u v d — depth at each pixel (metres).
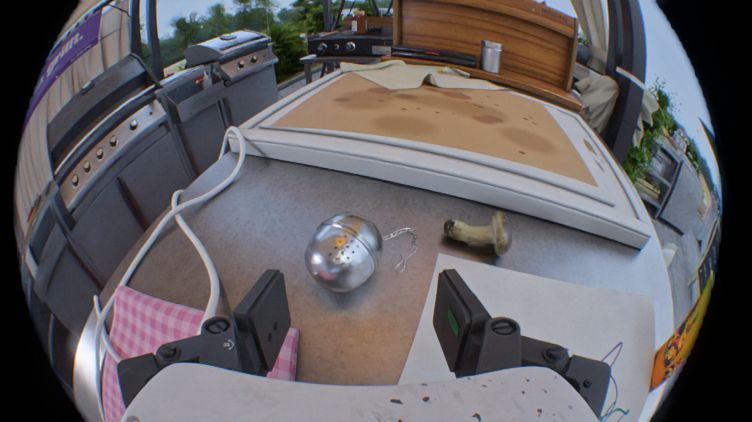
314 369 0.136
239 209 0.245
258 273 0.190
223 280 0.183
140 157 1.036
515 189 0.218
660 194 1.234
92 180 0.657
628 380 0.070
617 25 0.328
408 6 0.695
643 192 1.330
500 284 0.175
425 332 0.153
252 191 0.266
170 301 0.161
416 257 0.201
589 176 0.234
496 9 0.561
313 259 0.153
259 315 0.079
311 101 0.384
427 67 0.665
